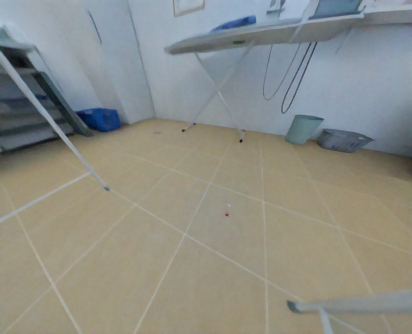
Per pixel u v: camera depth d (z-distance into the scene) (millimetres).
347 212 508
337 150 1010
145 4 1153
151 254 385
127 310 283
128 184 666
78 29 1072
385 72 759
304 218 489
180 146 1092
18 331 247
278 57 974
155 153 978
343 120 1020
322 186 648
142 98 1728
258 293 308
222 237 430
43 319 264
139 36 1381
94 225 465
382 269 338
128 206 542
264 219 488
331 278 328
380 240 408
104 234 437
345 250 386
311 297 298
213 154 961
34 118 1177
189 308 287
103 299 298
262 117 1324
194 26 1097
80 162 865
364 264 351
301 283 322
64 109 1179
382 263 351
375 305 107
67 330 253
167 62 1428
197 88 1461
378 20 616
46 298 294
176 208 534
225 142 1170
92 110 1585
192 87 1482
